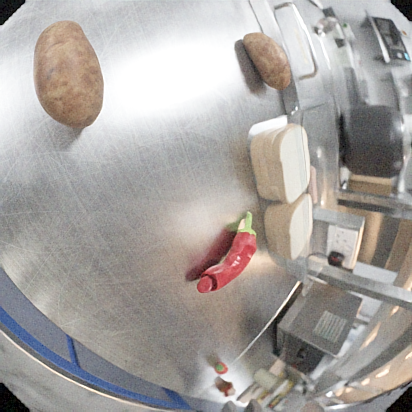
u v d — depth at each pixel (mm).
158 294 210
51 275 129
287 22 248
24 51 71
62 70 73
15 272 105
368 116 519
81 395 125
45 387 90
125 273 179
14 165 99
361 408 872
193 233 229
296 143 259
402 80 1031
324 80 478
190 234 227
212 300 276
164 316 220
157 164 184
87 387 135
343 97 678
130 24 128
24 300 659
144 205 183
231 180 257
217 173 238
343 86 686
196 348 275
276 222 305
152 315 208
